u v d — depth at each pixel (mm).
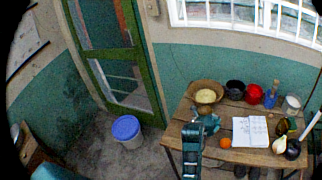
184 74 1051
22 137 728
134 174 1325
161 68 1098
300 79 669
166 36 904
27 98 998
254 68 796
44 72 1187
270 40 642
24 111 960
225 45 789
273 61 707
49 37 1150
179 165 1356
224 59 850
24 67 920
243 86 836
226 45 786
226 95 896
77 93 1692
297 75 667
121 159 1470
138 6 828
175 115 844
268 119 702
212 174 1089
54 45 1243
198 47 870
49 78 1265
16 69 812
